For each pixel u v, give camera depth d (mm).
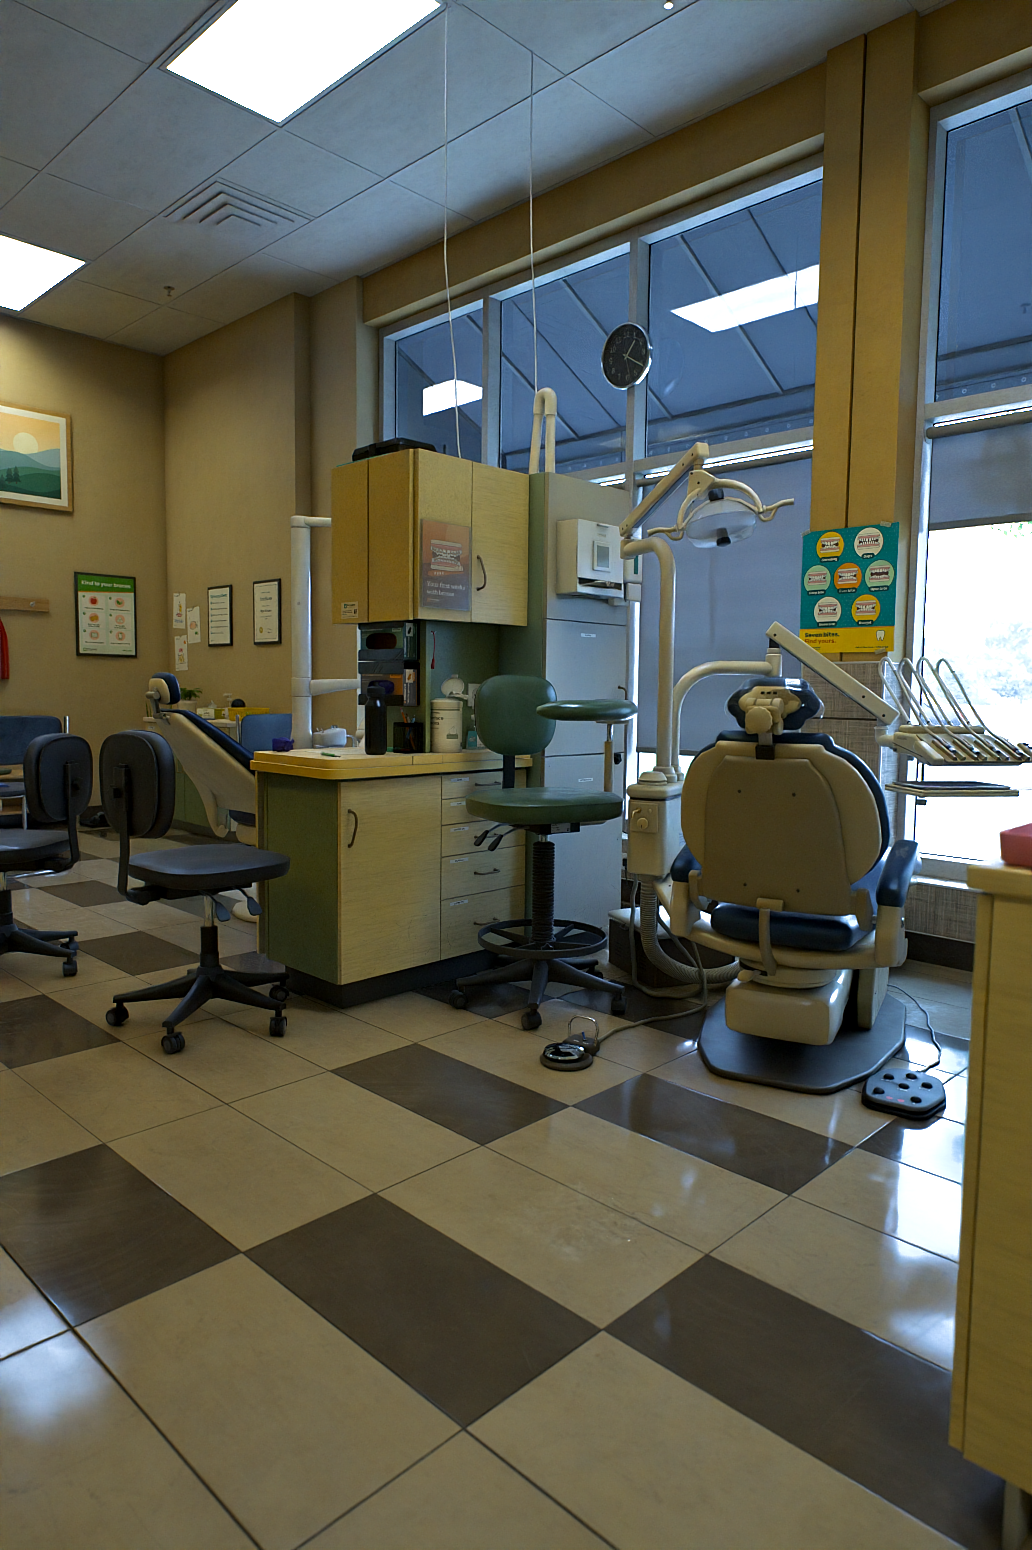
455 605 3333
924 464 3918
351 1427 1383
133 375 7483
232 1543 1194
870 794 2440
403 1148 2223
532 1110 2432
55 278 6194
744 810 2561
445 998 3300
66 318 6877
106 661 7483
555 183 4955
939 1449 1358
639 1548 1195
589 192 4838
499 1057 2779
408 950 3276
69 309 6711
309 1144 2237
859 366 3881
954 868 3892
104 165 4839
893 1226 1924
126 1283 1709
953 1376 1234
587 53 3939
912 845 2702
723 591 4638
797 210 4550
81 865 5621
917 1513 1251
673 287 5234
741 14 3701
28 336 6935
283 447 6533
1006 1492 1195
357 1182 2070
